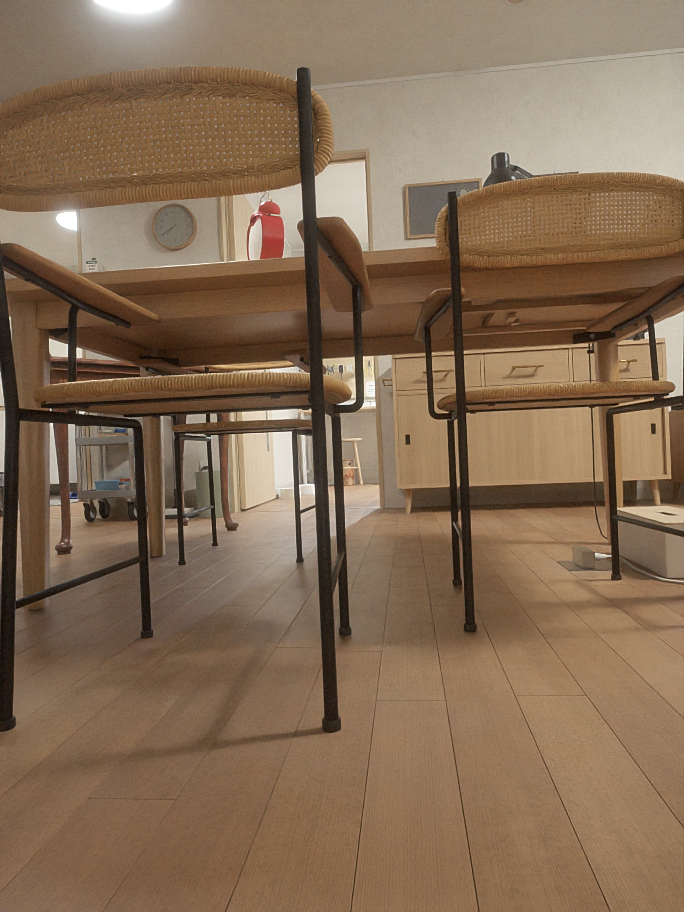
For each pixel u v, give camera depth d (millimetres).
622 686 821
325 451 757
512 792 582
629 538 1662
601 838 509
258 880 476
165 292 1362
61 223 5164
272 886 469
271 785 612
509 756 649
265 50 3185
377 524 2732
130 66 3267
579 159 3374
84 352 3656
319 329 753
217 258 3580
